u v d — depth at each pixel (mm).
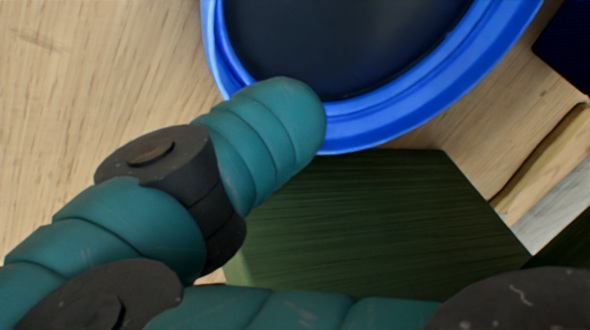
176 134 66
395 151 347
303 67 254
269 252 229
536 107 394
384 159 333
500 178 466
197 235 58
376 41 260
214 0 172
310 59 251
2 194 238
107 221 52
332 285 229
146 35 208
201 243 59
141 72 221
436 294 253
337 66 263
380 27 253
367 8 240
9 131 215
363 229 269
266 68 245
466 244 297
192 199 59
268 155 68
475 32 277
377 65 276
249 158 66
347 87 280
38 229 54
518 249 316
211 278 380
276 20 225
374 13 244
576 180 529
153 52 216
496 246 308
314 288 224
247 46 231
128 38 206
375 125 286
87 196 56
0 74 195
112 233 51
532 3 251
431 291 254
